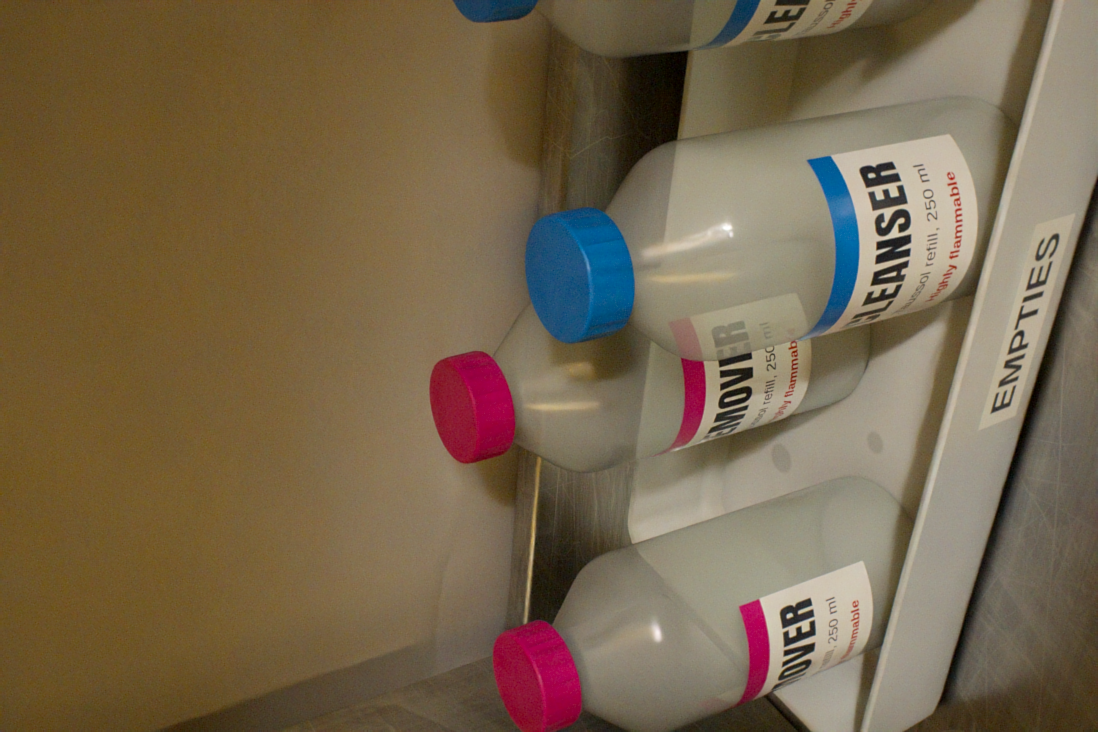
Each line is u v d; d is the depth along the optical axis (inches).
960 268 15.91
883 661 18.15
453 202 20.23
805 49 19.35
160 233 18.05
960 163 15.63
